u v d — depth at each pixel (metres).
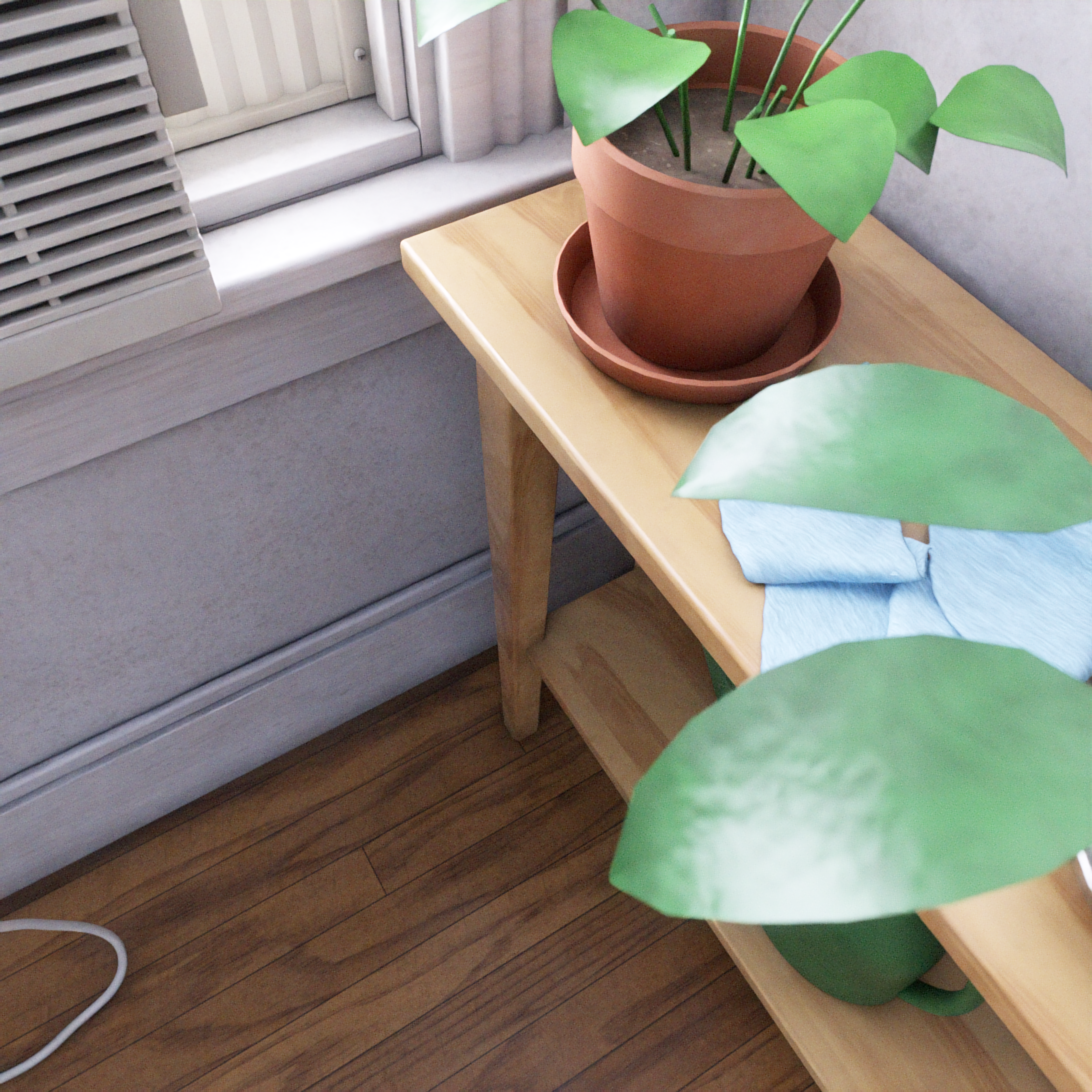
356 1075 0.884
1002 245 0.561
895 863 0.192
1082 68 0.479
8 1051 0.890
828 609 0.439
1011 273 0.564
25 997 0.916
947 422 0.268
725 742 0.215
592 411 0.507
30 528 0.678
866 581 0.437
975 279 0.588
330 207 0.599
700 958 0.946
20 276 0.442
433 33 0.382
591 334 0.532
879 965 0.660
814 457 0.273
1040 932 0.363
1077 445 0.500
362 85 0.621
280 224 0.589
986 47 0.518
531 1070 0.889
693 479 0.300
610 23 0.382
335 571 0.900
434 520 0.926
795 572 0.439
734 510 0.469
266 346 0.651
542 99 0.627
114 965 0.933
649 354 0.515
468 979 0.931
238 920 0.958
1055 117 0.400
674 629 0.921
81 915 0.958
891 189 0.614
